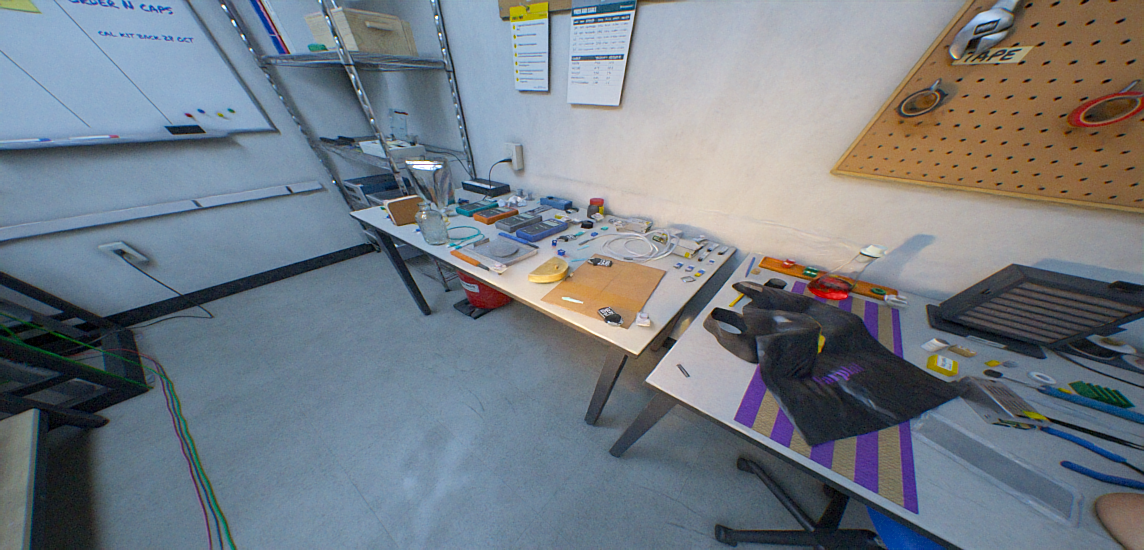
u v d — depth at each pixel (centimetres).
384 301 166.9
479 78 106.6
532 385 122.5
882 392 45.3
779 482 94.2
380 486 90.4
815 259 79.4
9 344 86.0
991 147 50.5
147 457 95.6
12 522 66.5
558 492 90.3
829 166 65.8
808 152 66.3
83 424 99.6
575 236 91.9
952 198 58.0
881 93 54.9
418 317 156.3
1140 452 40.2
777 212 77.6
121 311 141.0
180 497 86.8
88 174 114.0
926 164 56.0
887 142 57.2
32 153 103.7
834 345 53.6
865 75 54.7
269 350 134.6
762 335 48.2
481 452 99.6
